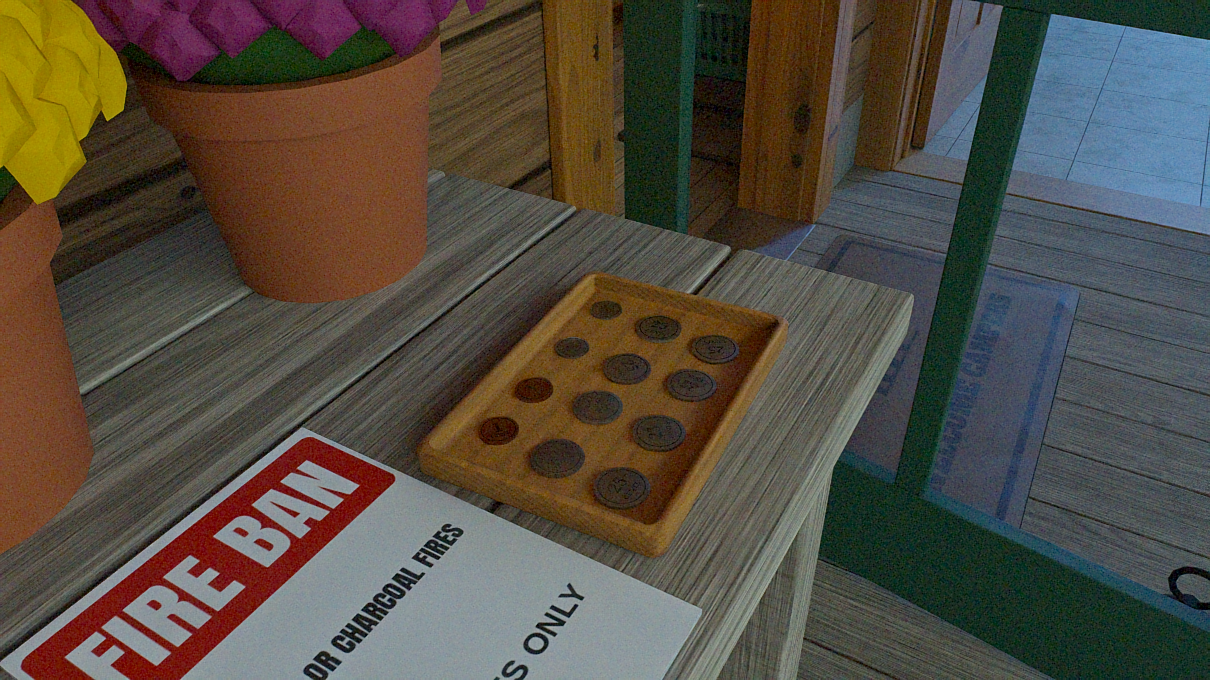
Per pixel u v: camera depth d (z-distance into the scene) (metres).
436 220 0.604
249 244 0.502
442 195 0.634
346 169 0.474
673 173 1.152
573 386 0.445
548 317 0.478
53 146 0.288
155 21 0.374
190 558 0.364
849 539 1.252
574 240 0.578
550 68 1.027
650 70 1.100
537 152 1.069
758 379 0.437
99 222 0.619
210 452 0.420
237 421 0.438
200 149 0.464
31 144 0.282
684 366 0.457
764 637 0.607
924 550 1.172
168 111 0.445
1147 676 1.039
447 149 0.923
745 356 0.463
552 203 0.621
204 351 0.487
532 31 0.992
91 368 0.476
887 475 1.172
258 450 0.423
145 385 0.463
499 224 0.597
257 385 0.461
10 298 0.326
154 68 0.439
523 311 0.512
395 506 0.386
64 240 0.601
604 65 1.102
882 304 0.510
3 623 0.343
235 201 0.481
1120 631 1.035
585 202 1.156
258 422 0.437
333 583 0.352
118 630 0.336
